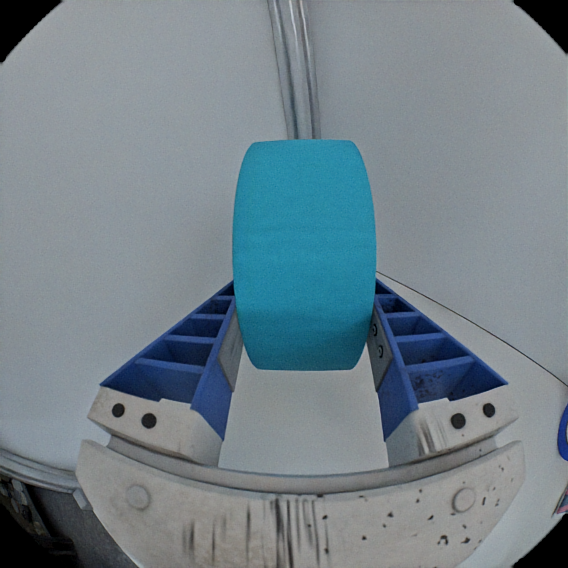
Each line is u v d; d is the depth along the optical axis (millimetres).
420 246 269
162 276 211
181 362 79
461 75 101
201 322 83
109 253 156
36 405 111
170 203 184
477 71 86
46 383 124
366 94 179
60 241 114
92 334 165
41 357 118
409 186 226
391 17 91
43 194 88
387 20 96
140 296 199
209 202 218
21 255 87
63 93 59
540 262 148
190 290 249
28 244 90
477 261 218
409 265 301
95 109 89
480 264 217
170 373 62
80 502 114
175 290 232
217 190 218
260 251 78
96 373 178
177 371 61
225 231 253
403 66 131
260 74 174
